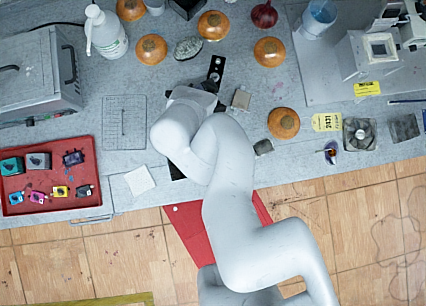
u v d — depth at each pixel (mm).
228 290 761
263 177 1144
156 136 768
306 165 1149
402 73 1164
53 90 909
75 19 1151
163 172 1137
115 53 1097
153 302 1978
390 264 2023
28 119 1060
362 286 2013
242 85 1155
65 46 965
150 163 1137
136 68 1149
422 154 1162
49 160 1109
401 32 1092
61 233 1982
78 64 1144
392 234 2031
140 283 1982
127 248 1989
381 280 2017
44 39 914
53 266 1972
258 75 1158
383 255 2024
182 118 782
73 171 1125
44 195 1110
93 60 1146
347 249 2020
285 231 578
